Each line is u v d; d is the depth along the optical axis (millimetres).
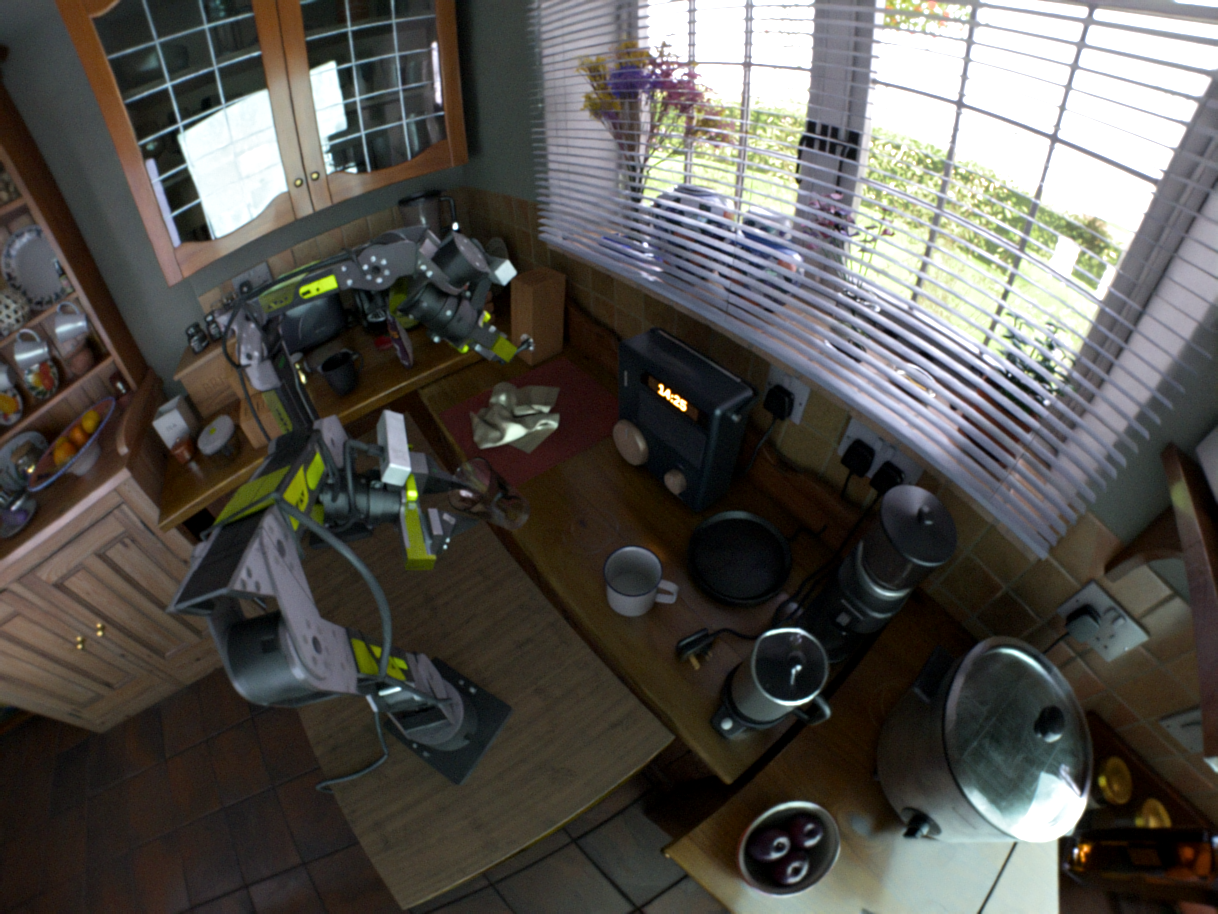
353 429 1045
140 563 792
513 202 1174
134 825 576
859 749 445
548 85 804
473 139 1187
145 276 777
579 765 470
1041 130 295
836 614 520
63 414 686
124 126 388
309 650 198
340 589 642
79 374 648
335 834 835
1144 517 241
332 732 465
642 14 716
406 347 1044
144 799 662
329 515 415
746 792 428
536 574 923
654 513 799
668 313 883
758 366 752
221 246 778
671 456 764
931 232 562
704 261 699
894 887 280
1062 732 219
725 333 758
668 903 772
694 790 749
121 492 673
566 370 1111
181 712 982
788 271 579
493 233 1382
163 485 860
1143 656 243
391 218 1306
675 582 699
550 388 1053
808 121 617
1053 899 183
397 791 419
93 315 605
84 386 726
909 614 585
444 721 421
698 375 670
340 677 229
